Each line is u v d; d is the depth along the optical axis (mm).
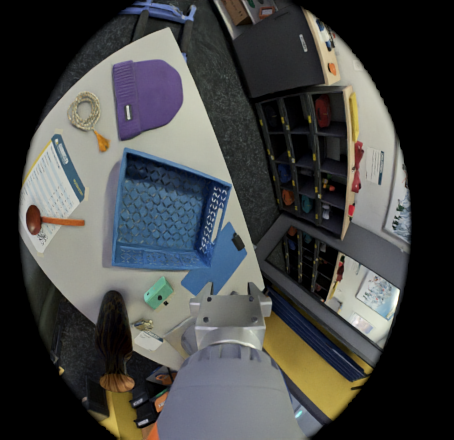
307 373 1415
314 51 547
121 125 342
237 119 1354
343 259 1182
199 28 867
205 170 550
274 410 53
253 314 145
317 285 1198
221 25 928
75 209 342
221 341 117
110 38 558
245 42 880
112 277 463
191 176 528
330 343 1152
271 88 1022
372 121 665
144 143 413
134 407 1272
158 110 389
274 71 894
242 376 73
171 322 664
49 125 216
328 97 889
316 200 1342
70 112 251
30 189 220
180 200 532
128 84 311
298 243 1600
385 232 946
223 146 1364
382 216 936
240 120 1374
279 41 681
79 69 525
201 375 77
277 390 67
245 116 1389
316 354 1516
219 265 716
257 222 1906
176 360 769
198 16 807
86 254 392
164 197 498
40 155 222
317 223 1476
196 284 674
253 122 1459
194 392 67
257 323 134
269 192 1879
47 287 443
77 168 317
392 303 599
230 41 1014
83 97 261
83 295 408
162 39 319
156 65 335
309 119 958
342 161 1060
